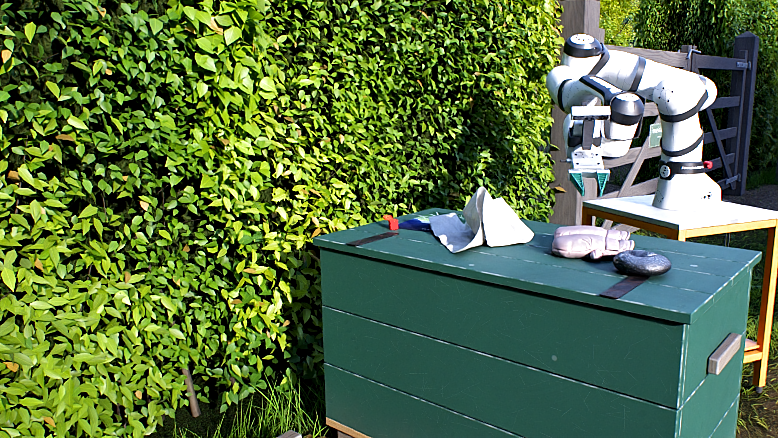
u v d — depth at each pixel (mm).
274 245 1749
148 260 1599
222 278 1776
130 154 1438
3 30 1185
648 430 1083
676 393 1042
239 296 1831
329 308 1567
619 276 1195
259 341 1775
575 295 1120
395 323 1429
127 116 1442
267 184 1773
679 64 3849
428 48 2158
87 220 1401
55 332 1441
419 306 1375
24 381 1252
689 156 1853
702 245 1417
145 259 1539
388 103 2237
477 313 1278
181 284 1661
